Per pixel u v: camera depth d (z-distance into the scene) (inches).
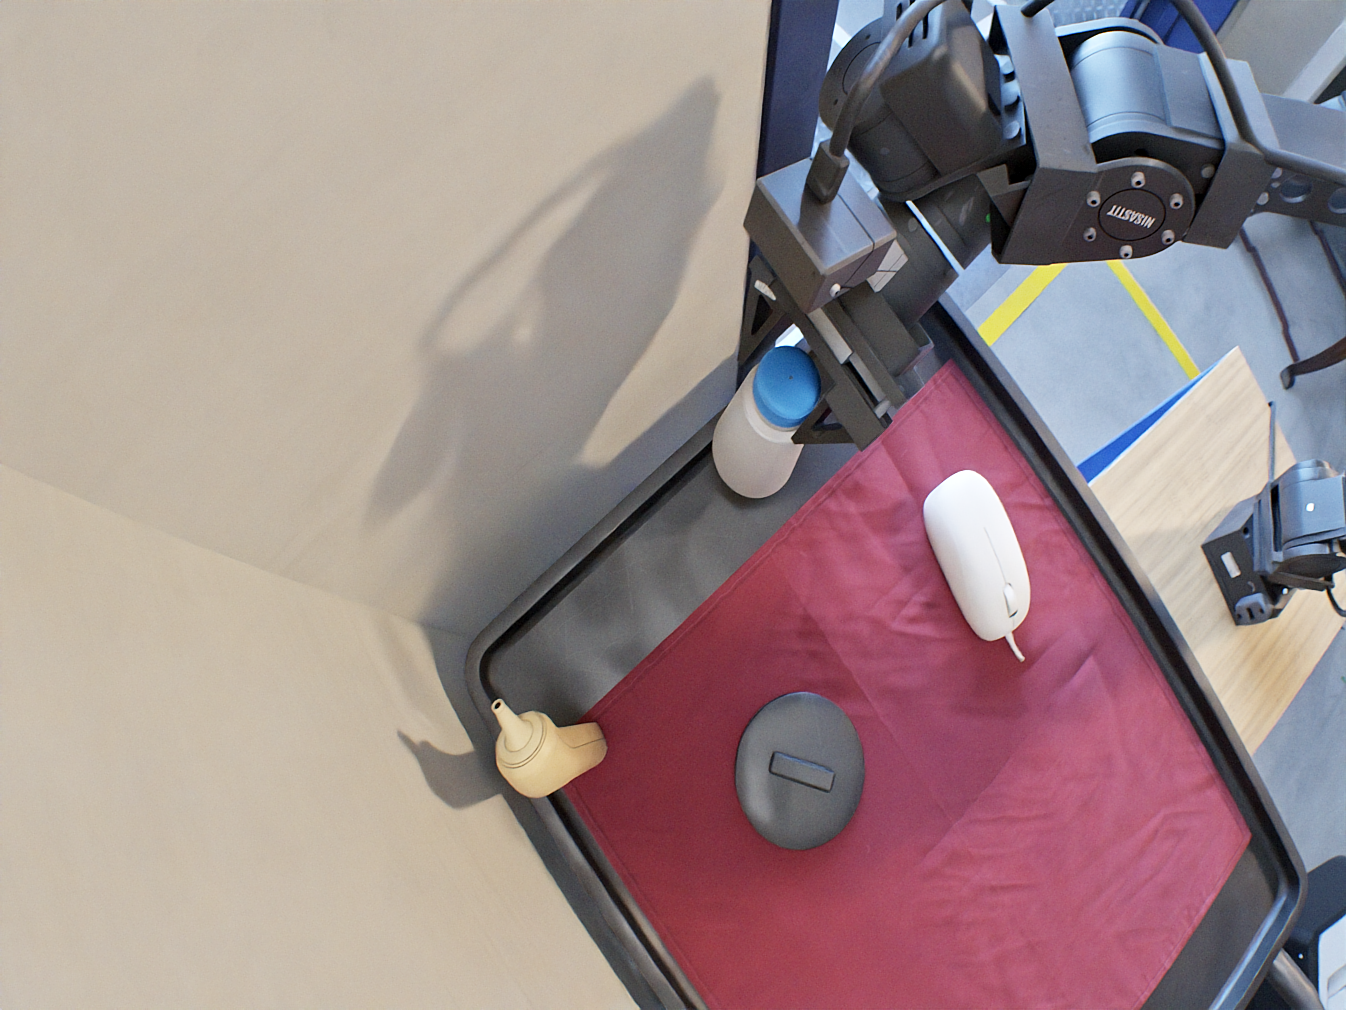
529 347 13.75
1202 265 60.44
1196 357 57.87
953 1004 16.42
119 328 6.13
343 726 11.63
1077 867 17.18
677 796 17.95
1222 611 23.56
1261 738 22.27
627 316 15.85
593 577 19.36
